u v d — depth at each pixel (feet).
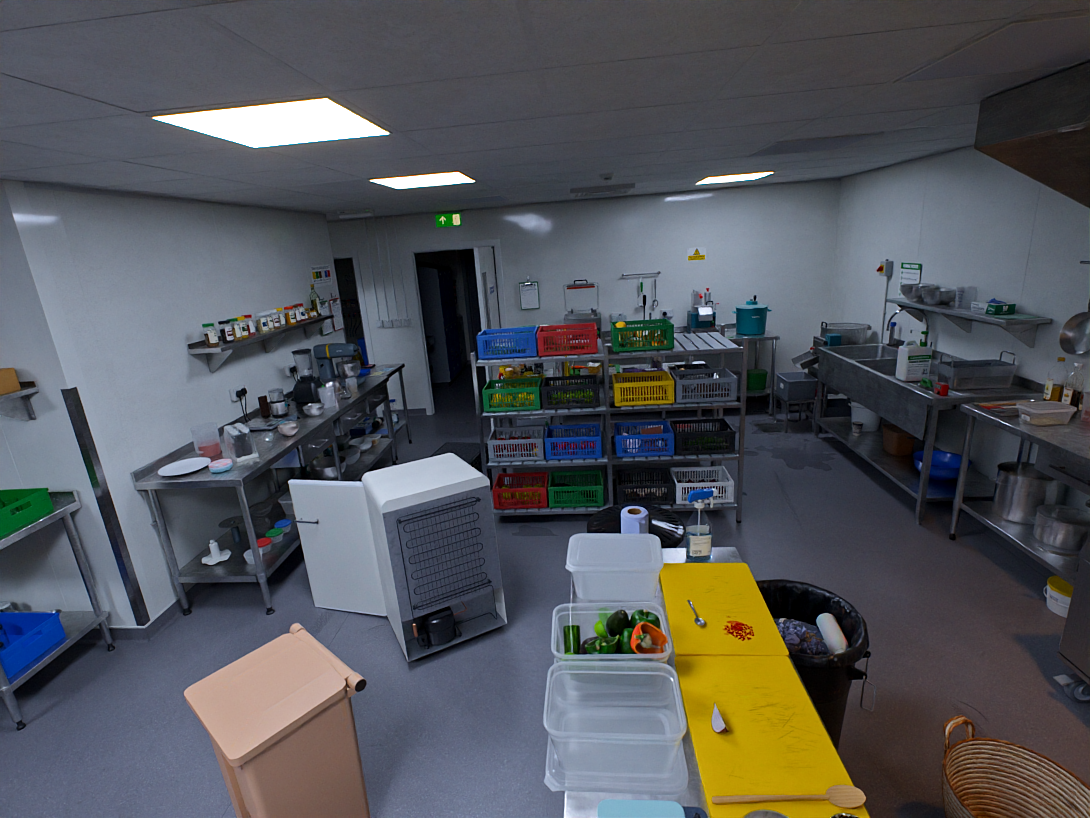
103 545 9.918
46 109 5.052
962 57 5.558
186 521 11.558
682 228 20.721
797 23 4.335
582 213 20.873
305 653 6.499
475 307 32.591
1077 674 7.492
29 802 7.393
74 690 9.349
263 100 5.267
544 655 9.329
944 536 11.886
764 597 7.582
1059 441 8.973
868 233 18.037
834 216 20.157
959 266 13.751
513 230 21.265
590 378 13.422
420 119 6.503
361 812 6.489
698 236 20.753
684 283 21.284
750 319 19.709
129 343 10.320
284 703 5.793
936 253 14.621
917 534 12.037
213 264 12.768
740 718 4.292
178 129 6.114
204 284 12.435
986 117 7.709
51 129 5.726
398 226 21.593
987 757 6.162
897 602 9.959
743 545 12.124
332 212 18.176
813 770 3.840
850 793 3.643
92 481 9.541
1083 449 8.615
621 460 12.875
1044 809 5.906
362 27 3.783
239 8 3.369
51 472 9.568
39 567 10.186
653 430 13.603
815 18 4.258
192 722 8.500
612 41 4.417
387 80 4.966
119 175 8.618
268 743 5.432
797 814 3.561
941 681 8.205
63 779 7.696
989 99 7.638
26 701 9.185
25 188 8.513
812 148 11.423
